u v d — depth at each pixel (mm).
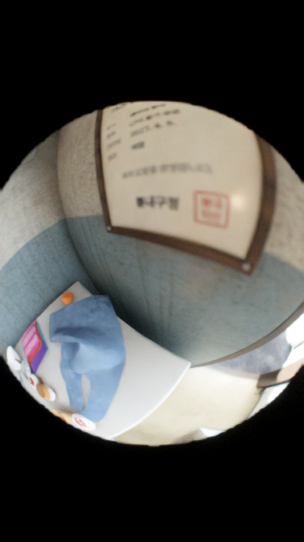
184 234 127
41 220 263
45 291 371
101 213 200
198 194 89
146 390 168
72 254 457
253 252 83
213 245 113
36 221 244
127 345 263
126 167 104
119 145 79
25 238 224
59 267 415
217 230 101
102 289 540
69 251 438
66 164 150
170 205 114
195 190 88
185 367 210
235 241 95
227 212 83
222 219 91
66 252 426
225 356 256
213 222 99
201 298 181
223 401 387
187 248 130
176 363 221
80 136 68
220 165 56
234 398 363
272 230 64
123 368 214
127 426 67
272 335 110
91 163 125
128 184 122
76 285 438
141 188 117
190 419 306
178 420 320
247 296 123
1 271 133
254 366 562
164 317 307
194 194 91
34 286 313
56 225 335
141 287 277
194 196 93
